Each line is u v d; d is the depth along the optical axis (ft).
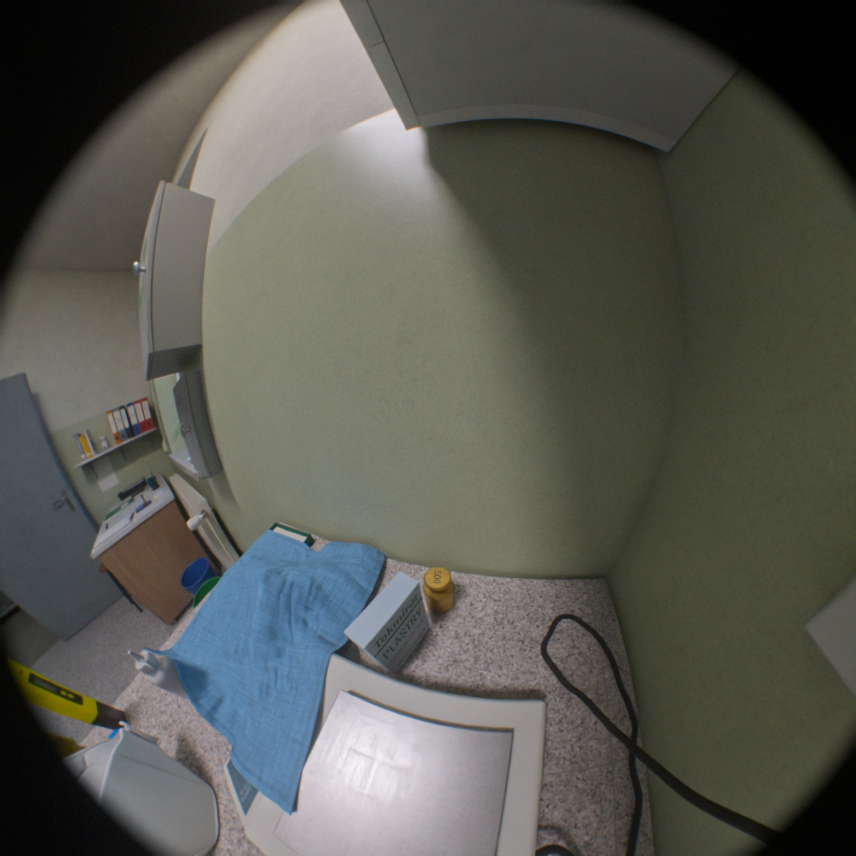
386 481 0.839
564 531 0.779
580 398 0.565
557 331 0.497
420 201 0.345
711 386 0.288
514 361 0.565
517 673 0.492
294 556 0.850
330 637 0.520
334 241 0.434
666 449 0.538
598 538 0.763
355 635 0.368
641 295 0.357
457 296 0.507
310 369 0.689
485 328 0.538
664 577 0.438
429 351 0.598
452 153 0.212
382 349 0.617
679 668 0.197
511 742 0.190
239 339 0.670
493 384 0.607
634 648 0.433
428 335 0.576
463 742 0.200
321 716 0.216
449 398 0.652
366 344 0.617
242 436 0.973
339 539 1.109
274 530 1.027
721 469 0.272
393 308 0.550
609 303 0.410
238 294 0.542
